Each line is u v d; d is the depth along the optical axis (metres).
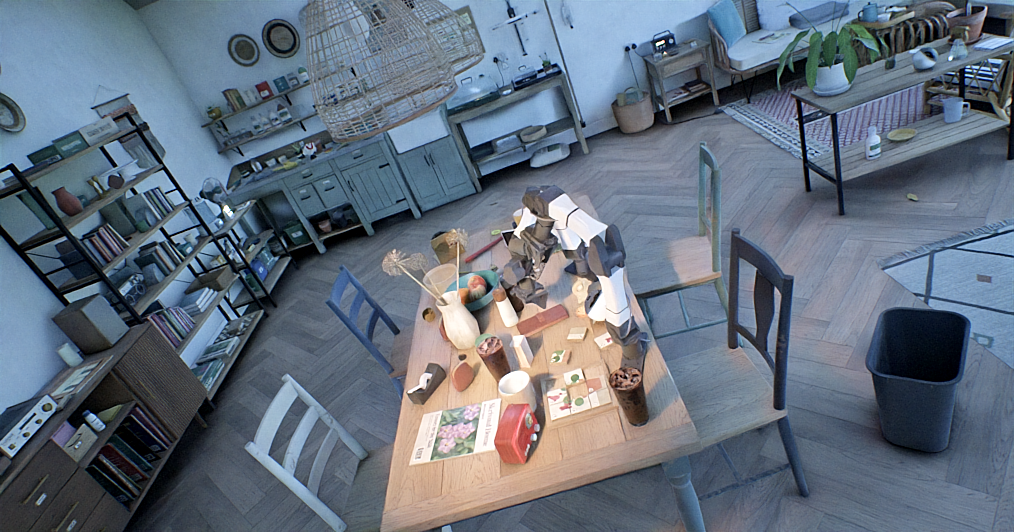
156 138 4.924
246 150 5.953
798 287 2.939
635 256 2.865
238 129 5.844
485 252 2.815
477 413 1.836
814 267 3.025
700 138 4.966
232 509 3.052
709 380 2.014
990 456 1.915
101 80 4.545
